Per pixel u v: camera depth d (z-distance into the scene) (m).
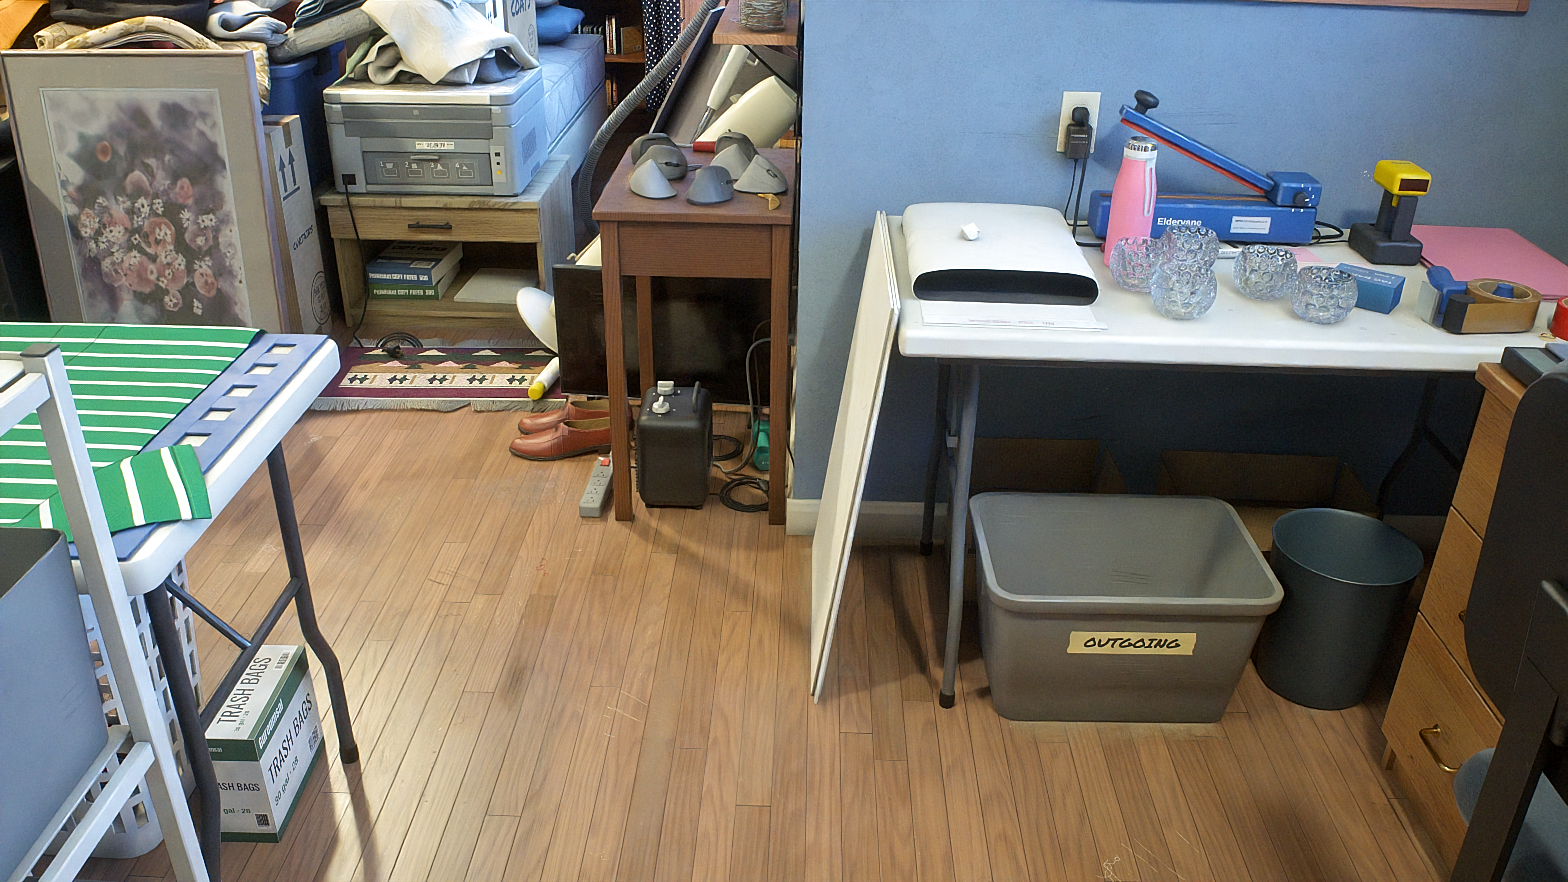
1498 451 1.725
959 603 2.123
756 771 2.063
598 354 3.208
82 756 1.224
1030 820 1.970
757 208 2.461
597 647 2.359
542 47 4.842
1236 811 1.991
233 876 1.836
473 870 1.859
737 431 3.177
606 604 2.486
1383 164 2.146
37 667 1.136
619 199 2.504
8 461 1.425
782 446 2.675
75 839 1.160
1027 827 1.957
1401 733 1.983
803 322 2.514
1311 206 2.204
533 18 4.455
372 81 3.539
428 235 3.604
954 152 2.344
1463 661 1.801
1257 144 2.318
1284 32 2.222
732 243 2.474
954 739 2.141
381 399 3.285
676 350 3.176
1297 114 2.289
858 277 2.466
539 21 4.801
